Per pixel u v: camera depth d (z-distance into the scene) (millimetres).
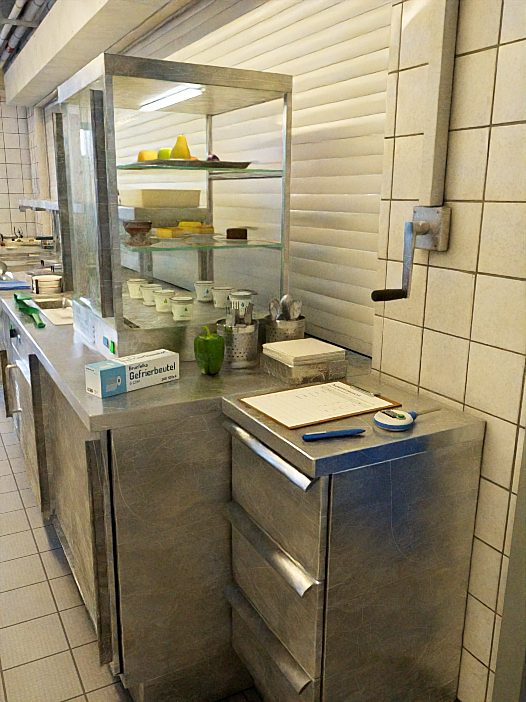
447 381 1467
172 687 1649
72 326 2292
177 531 1545
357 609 1309
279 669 1445
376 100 1721
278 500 1356
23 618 2059
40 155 6140
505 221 1271
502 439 1340
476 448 1376
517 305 1267
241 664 1747
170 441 1480
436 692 1508
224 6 2464
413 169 1492
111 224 1634
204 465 1540
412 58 1455
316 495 1210
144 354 1624
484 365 1361
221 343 1670
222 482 1576
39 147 6119
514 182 1242
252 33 2289
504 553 1369
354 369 1762
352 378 1675
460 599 1471
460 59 1329
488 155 1293
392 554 1323
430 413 1410
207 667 1691
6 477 3078
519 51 1199
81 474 1682
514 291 1270
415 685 1463
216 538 1607
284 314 1911
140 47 3392
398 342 1608
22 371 2470
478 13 1275
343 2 1806
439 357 1482
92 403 1453
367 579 1303
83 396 1502
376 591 1325
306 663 1322
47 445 2275
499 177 1273
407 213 1526
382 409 1428
